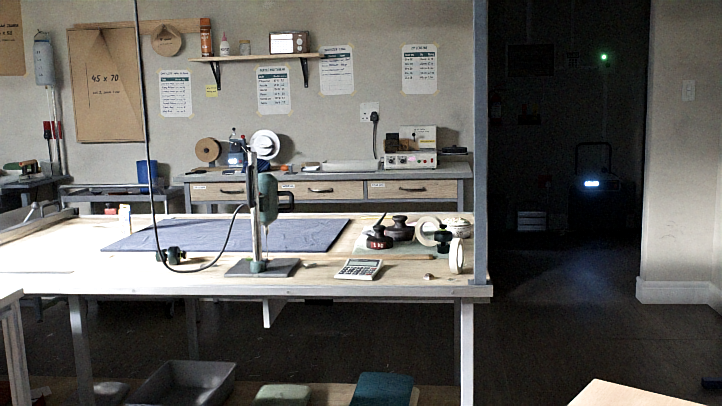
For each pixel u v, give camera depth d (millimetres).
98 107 4346
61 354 3682
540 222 6169
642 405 1565
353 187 3861
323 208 4359
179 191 4239
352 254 2079
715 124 3995
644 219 4198
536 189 6365
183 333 3951
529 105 6242
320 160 4307
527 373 3268
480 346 3620
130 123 4339
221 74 4287
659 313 4030
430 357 3497
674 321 3890
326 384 2755
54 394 2733
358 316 4150
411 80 4155
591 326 3857
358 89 4203
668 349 3495
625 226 5935
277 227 2479
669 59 3963
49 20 4357
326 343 3730
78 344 1926
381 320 4067
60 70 4405
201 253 2153
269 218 1940
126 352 3685
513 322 3962
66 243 2355
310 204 4364
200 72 4300
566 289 4548
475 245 1701
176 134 4388
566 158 6285
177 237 2363
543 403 2960
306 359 3520
